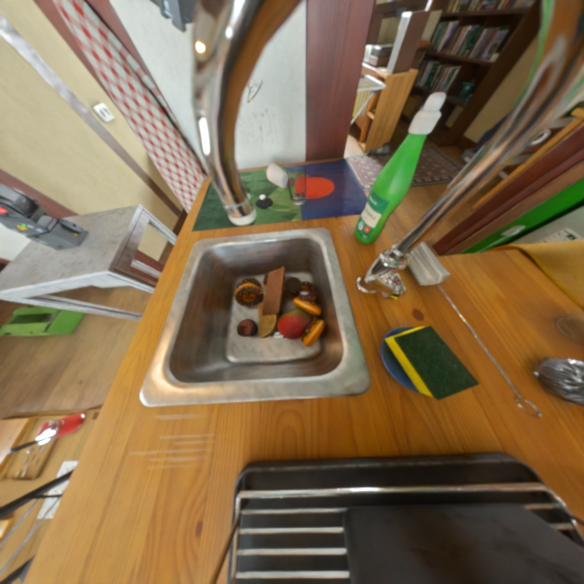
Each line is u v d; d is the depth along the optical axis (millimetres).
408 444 191
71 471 478
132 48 357
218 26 51
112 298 1434
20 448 767
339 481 177
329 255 348
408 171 217
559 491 164
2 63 736
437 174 2015
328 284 330
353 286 306
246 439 205
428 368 188
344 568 149
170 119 468
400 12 2160
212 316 400
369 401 215
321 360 351
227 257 446
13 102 756
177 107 446
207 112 69
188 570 158
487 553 108
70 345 1234
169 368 260
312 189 489
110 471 200
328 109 469
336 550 137
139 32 340
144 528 174
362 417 207
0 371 1173
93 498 189
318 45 368
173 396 234
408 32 1532
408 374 212
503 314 258
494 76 1770
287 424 209
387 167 234
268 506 172
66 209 869
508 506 137
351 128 3065
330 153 576
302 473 183
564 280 277
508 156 94
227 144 82
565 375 190
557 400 200
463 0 1922
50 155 858
